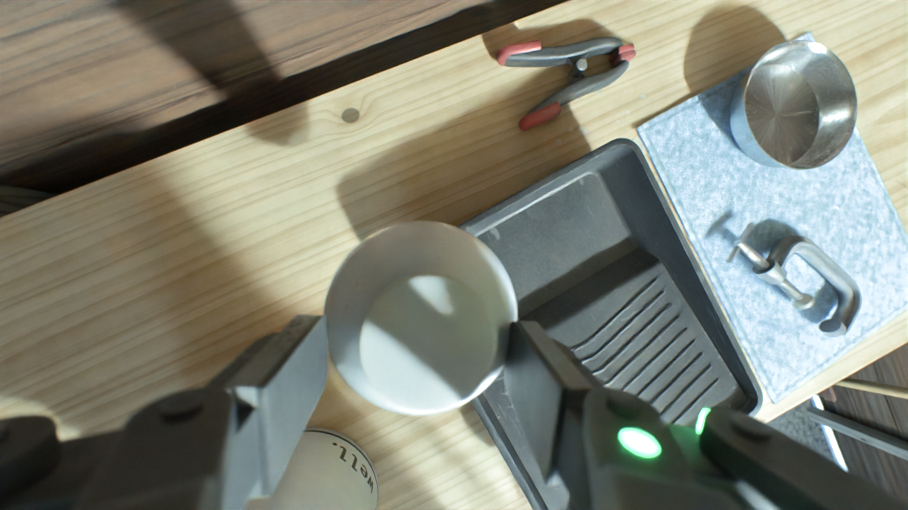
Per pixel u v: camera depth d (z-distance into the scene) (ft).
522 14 1.558
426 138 1.256
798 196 1.437
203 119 1.305
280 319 1.202
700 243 1.385
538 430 0.240
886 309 1.499
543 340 0.276
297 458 1.029
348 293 0.296
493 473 1.304
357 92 1.224
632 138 1.355
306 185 1.207
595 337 1.228
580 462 0.190
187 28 0.923
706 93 1.379
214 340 1.177
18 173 1.162
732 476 0.166
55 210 1.113
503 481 1.310
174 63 1.011
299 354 0.235
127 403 1.147
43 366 1.115
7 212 1.152
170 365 1.161
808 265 1.446
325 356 0.305
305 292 1.212
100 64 0.914
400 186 1.247
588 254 1.329
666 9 1.366
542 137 1.310
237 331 1.186
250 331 1.191
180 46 0.966
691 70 1.383
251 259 1.188
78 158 1.217
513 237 1.291
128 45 0.897
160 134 1.282
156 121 1.208
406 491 1.265
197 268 1.167
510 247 1.291
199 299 1.169
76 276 1.123
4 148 1.040
